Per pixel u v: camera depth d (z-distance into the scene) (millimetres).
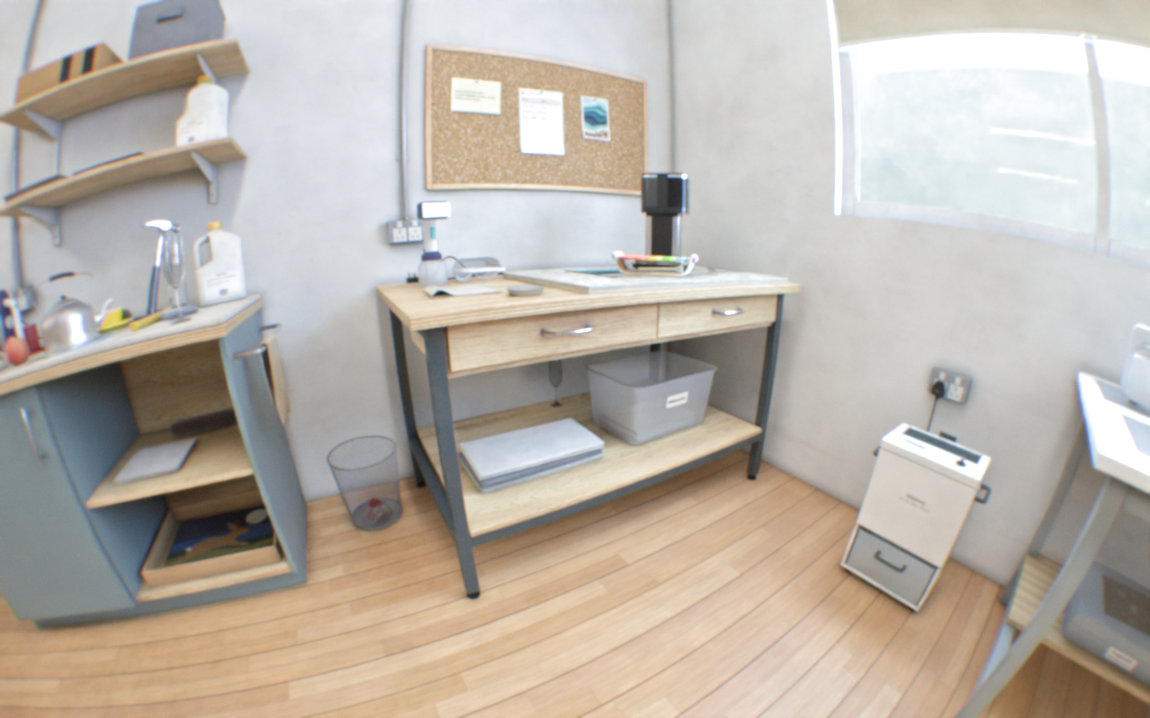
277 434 1326
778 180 1580
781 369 1789
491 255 1755
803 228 1542
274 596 1100
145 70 672
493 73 1479
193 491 1298
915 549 981
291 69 1096
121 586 766
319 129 1240
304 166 1261
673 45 1824
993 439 1017
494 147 1596
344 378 1584
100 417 857
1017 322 896
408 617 1106
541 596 1216
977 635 831
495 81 1496
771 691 853
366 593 1178
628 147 1904
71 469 656
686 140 1955
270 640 937
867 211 1316
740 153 1704
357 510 1434
